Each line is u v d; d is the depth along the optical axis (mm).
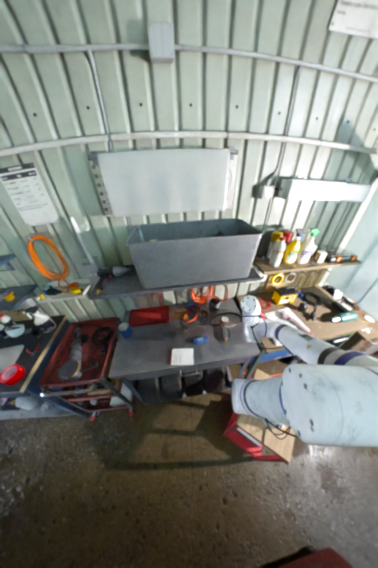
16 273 933
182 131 621
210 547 749
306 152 763
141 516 851
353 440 192
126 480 995
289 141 689
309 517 810
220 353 968
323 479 940
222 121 651
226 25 455
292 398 271
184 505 894
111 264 1013
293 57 522
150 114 601
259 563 701
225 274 824
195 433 1230
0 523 806
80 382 855
